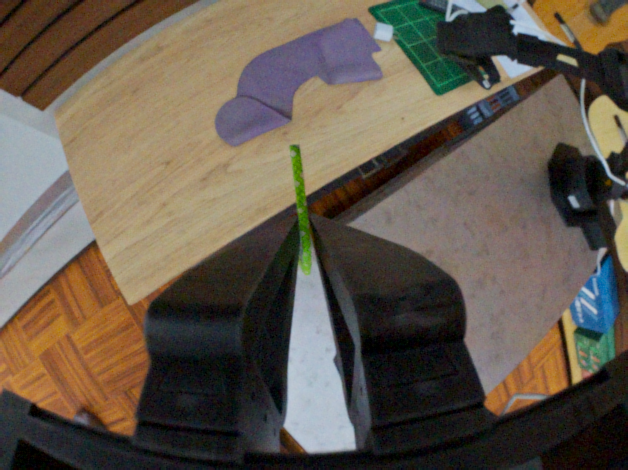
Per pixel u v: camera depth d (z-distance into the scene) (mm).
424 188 481
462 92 479
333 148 463
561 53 234
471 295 485
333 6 466
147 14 370
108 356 1257
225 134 447
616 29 400
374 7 468
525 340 494
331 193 1329
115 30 356
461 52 329
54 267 1125
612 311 1021
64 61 333
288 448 1209
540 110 502
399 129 470
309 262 124
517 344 493
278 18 459
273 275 70
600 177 403
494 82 384
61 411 1224
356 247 71
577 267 506
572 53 224
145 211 444
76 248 1141
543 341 1405
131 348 1267
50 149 571
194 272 63
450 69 476
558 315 501
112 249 440
